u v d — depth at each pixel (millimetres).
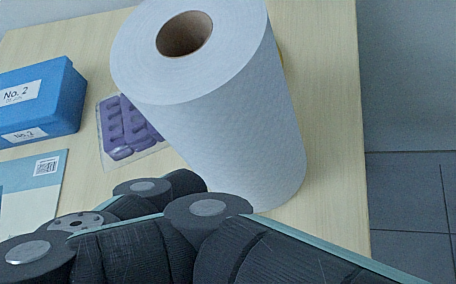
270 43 265
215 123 270
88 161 561
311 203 420
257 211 432
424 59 746
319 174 433
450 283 963
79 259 79
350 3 535
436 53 728
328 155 440
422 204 1069
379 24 684
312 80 496
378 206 1104
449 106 868
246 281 73
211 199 100
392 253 1036
